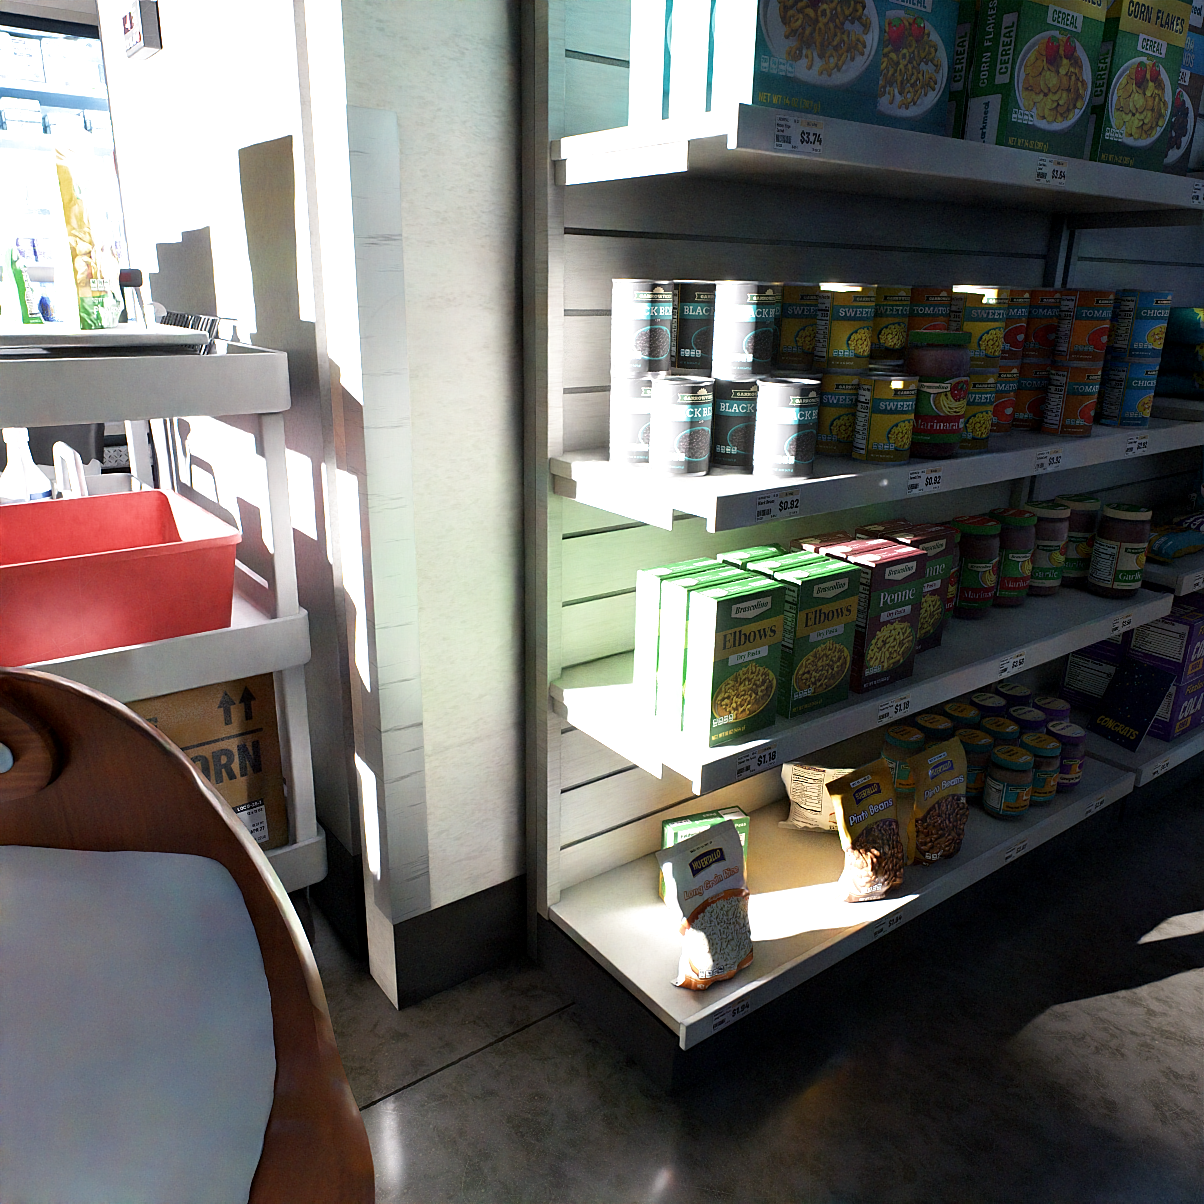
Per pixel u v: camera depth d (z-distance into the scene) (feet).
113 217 15.947
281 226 4.221
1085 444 4.830
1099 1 4.147
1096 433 5.171
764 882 5.128
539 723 4.635
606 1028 4.621
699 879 4.331
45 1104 1.820
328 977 4.973
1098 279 6.579
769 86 3.198
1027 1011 4.825
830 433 4.305
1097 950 5.281
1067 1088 4.364
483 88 3.804
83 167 4.004
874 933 4.842
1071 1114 4.226
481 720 4.603
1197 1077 4.438
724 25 3.205
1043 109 4.110
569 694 4.397
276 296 4.416
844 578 4.131
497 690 4.613
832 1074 4.418
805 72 3.272
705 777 3.756
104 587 4.130
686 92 3.395
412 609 4.217
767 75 3.181
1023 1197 3.836
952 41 3.983
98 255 4.018
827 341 4.208
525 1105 4.222
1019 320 4.864
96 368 3.722
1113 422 5.401
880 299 4.686
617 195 4.142
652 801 5.273
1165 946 5.323
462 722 4.540
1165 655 6.707
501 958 5.075
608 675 4.597
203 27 4.581
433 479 4.119
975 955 5.224
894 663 4.521
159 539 5.323
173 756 2.049
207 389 3.982
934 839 5.232
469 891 4.835
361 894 5.008
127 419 3.837
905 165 3.531
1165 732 6.802
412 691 4.326
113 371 3.759
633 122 3.626
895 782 5.957
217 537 4.341
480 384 4.134
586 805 4.982
